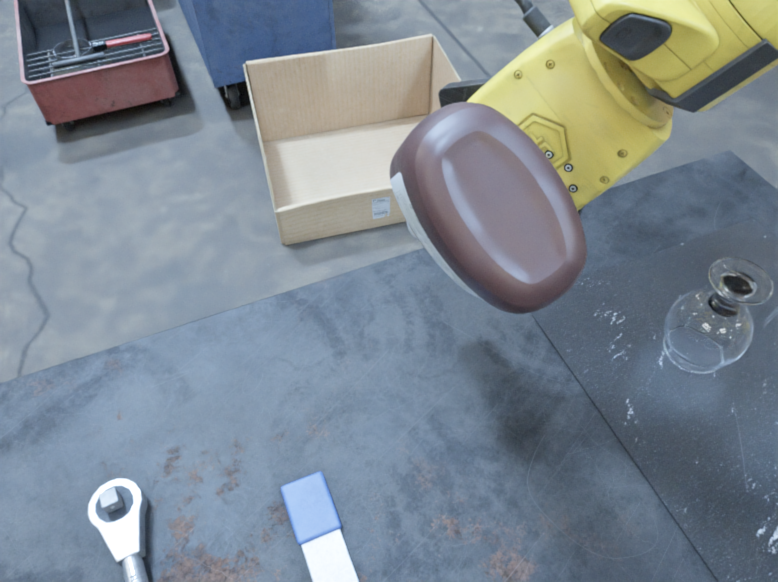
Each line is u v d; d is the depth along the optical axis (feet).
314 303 2.059
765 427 1.763
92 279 5.754
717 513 1.615
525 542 1.580
